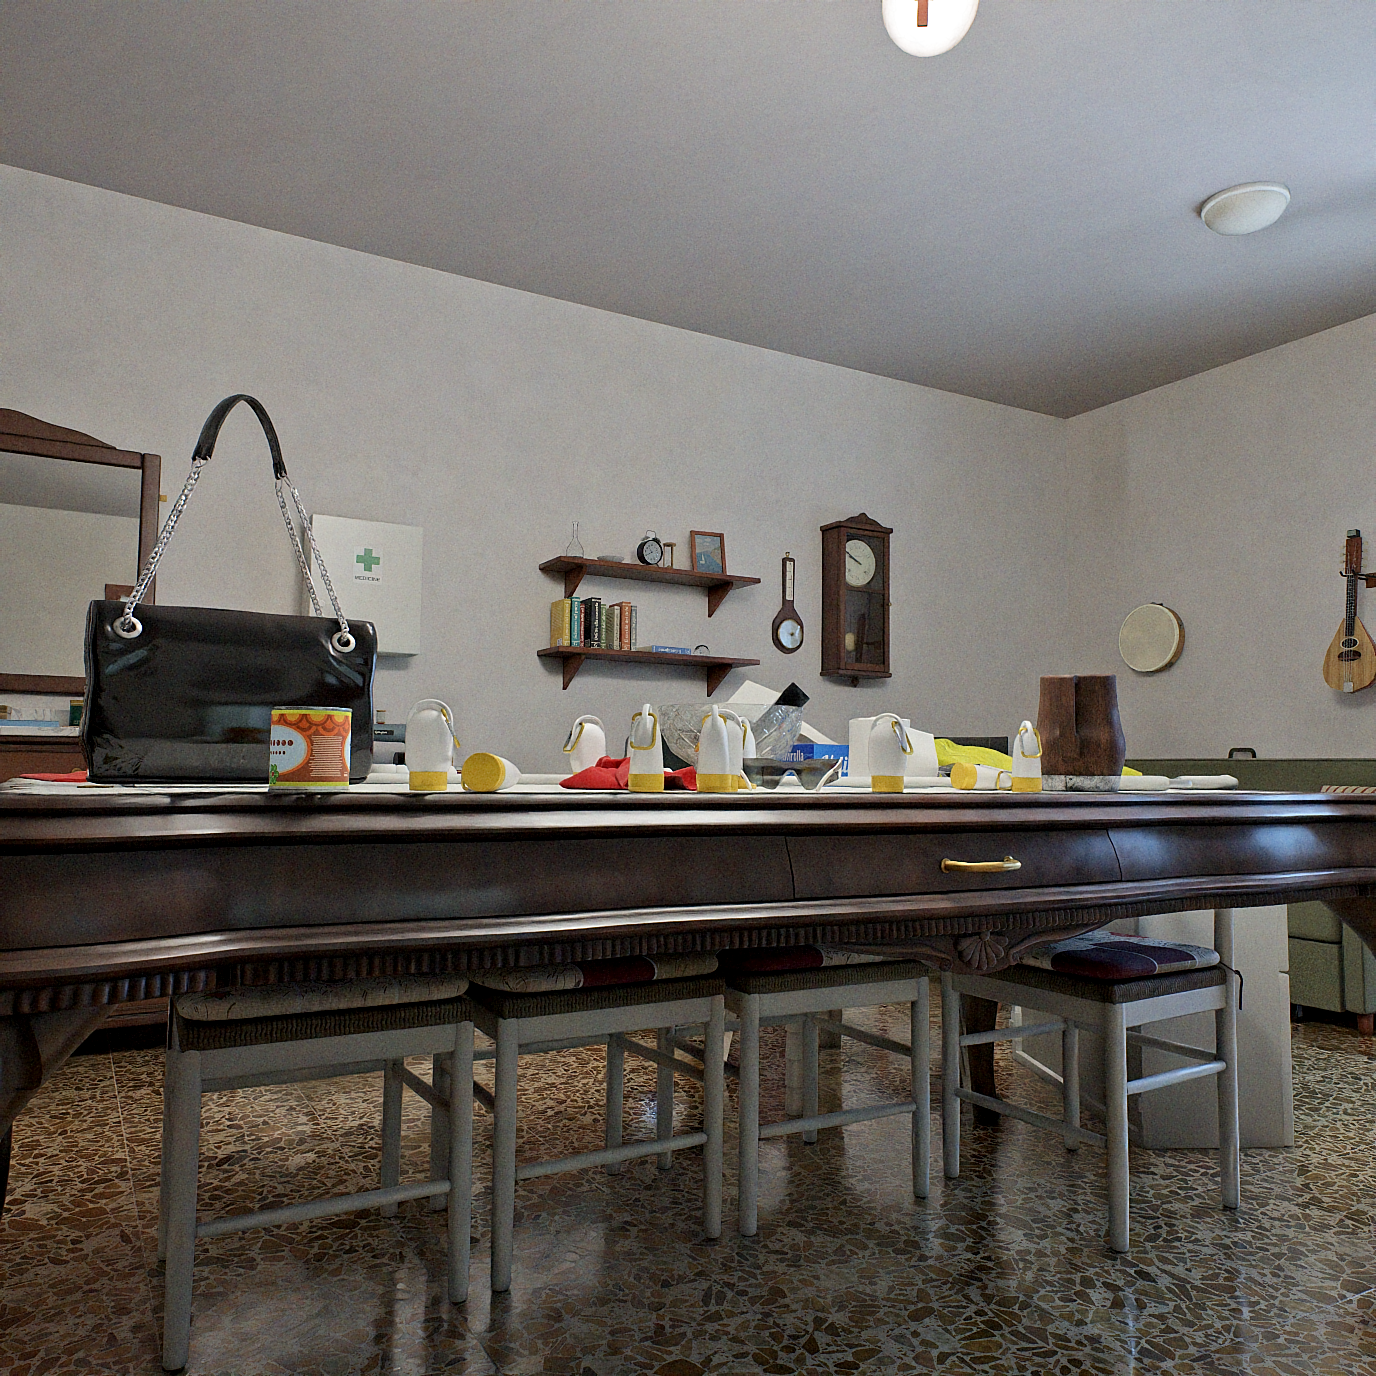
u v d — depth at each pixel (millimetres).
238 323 3823
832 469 5069
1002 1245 1942
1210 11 2737
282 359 3889
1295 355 4773
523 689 4265
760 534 4852
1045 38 2838
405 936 950
